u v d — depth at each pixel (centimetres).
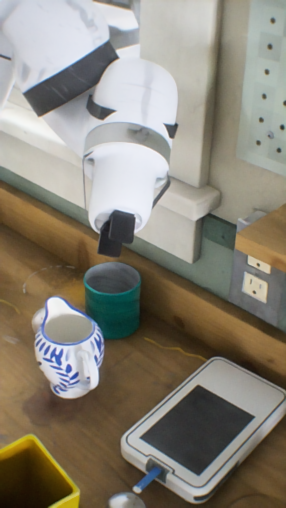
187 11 69.6
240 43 69.1
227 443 72.4
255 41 65.1
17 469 64.9
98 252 57.8
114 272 92.7
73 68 60.4
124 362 86.4
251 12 64.0
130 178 55.2
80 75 60.6
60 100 63.0
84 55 59.9
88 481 70.8
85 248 99.8
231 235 80.2
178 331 91.8
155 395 81.7
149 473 69.4
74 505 59.5
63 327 82.5
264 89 66.7
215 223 81.6
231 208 79.5
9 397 80.6
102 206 55.6
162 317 93.7
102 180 56.5
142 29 74.9
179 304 90.0
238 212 79.0
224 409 76.5
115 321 88.4
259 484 71.1
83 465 72.6
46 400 80.3
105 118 57.9
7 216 111.8
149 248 92.9
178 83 74.5
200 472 69.1
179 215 83.6
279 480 71.5
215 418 75.4
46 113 65.2
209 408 76.6
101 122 58.0
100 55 60.3
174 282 89.2
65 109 65.4
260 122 68.7
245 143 71.2
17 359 86.2
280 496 69.8
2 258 105.3
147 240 89.8
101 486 70.3
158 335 91.0
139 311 91.4
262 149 69.9
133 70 59.3
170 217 84.9
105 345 89.0
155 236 88.4
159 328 92.2
